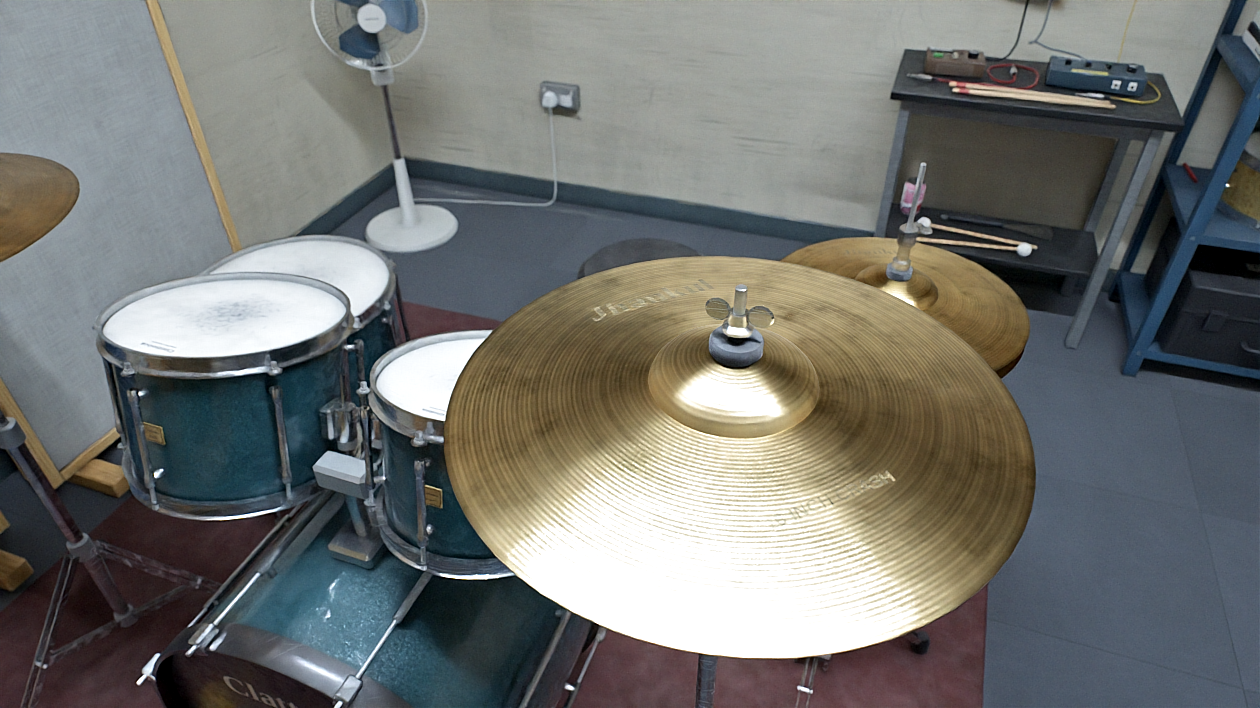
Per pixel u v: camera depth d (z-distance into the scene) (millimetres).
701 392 537
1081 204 2659
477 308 2746
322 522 1273
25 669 1699
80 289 1986
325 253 1833
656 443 526
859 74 2663
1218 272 2271
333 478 1114
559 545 479
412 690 1090
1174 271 2215
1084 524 1990
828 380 573
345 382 1131
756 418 526
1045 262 2473
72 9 1829
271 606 1140
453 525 983
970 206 2789
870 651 1717
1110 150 2537
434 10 3057
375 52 2699
